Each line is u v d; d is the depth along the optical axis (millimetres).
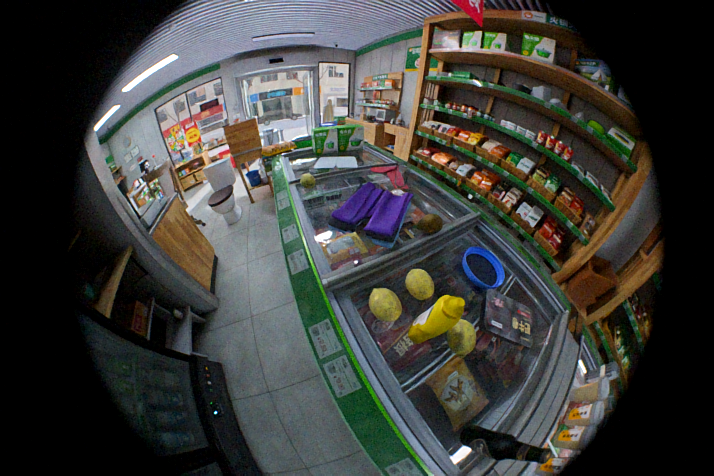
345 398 238
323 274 432
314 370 844
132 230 293
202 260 1046
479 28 527
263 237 1612
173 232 709
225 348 812
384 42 1752
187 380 351
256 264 1367
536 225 1156
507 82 830
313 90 2959
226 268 1292
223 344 828
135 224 317
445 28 797
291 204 652
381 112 2646
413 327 335
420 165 2521
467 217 670
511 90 686
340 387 253
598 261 509
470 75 939
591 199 559
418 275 399
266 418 554
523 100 701
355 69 2883
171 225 693
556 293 385
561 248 979
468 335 289
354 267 454
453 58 1029
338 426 602
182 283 671
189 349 562
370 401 233
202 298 848
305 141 1271
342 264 692
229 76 1659
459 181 1626
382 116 2721
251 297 1138
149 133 1092
